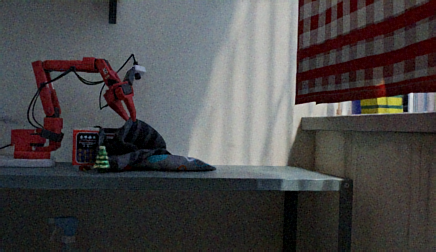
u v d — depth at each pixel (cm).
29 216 145.0
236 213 156.2
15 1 144.2
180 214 153.1
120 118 149.8
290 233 157.0
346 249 118.0
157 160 125.2
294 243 155.1
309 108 160.5
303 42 109.2
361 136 130.2
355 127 122.6
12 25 144.1
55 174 108.5
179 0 153.0
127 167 123.6
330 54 97.4
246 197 156.8
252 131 157.1
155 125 151.7
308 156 160.5
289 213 157.0
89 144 125.4
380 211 119.3
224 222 155.5
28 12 144.9
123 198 150.0
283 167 149.6
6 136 143.8
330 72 96.8
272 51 158.3
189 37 153.5
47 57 145.9
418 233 103.6
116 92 126.3
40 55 145.6
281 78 158.8
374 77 79.6
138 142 128.7
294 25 159.6
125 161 118.5
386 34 76.4
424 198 102.0
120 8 149.7
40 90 126.3
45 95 127.1
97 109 148.6
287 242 156.9
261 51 157.7
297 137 159.8
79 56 147.6
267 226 158.1
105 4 148.9
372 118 114.3
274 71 158.4
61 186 106.6
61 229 146.7
